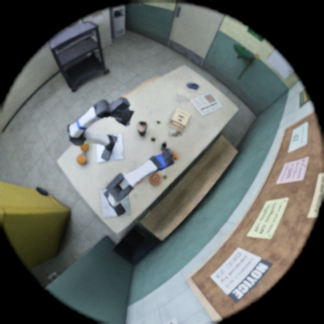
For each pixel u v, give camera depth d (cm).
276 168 69.7
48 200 149.3
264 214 53.2
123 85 211.7
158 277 81.9
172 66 231.5
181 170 114.6
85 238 160.7
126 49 235.1
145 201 107.3
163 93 128.4
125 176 66.4
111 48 233.9
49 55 150.7
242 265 40.0
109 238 162.1
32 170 169.3
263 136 131.9
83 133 80.0
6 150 167.4
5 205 58.6
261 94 184.9
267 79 153.2
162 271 86.6
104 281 76.5
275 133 105.6
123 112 75.4
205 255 69.1
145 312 49.7
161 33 220.1
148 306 54.5
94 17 136.0
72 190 172.0
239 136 212.6
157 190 109.8
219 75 225.3
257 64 146.9
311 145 44.1
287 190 48.3
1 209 50.5
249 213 65.4
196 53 217.9
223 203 107.2
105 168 109.3
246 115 224.8
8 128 175.8
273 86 153.0
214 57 198.7
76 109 195.9
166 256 105.6
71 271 59.6
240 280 33.8
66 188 171.5
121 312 53.4
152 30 223.9
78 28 112.0
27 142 176.5
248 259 40.1
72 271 60.3
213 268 52.4
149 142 116.8
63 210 146.6
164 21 184.7
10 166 163.6
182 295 49.6
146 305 56.4
